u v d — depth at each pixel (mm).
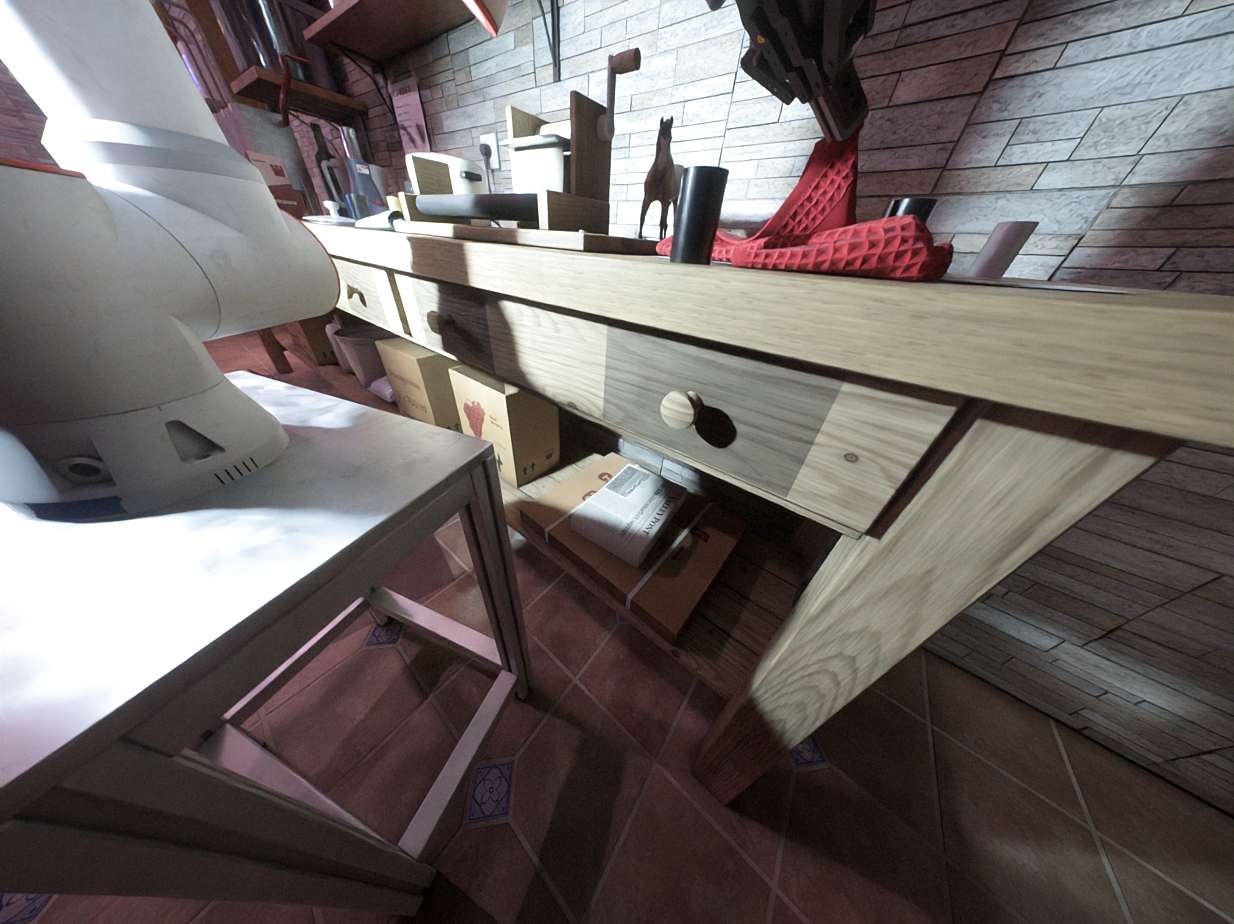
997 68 471
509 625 523
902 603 248
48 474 224
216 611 190
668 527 835
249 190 297
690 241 229
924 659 835
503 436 908
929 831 587
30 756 139
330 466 307
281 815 239
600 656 786
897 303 158
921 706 746
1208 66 400
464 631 684
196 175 269
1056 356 136
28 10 220
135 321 229
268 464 304
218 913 480
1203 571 542
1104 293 188
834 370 206
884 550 240
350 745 628
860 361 176
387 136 1392
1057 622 674
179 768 178
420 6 901
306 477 292
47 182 196
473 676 734
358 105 1375
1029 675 741
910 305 156
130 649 172
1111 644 639
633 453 1241
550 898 499
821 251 203
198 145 270
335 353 1612
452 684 719
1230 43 390
